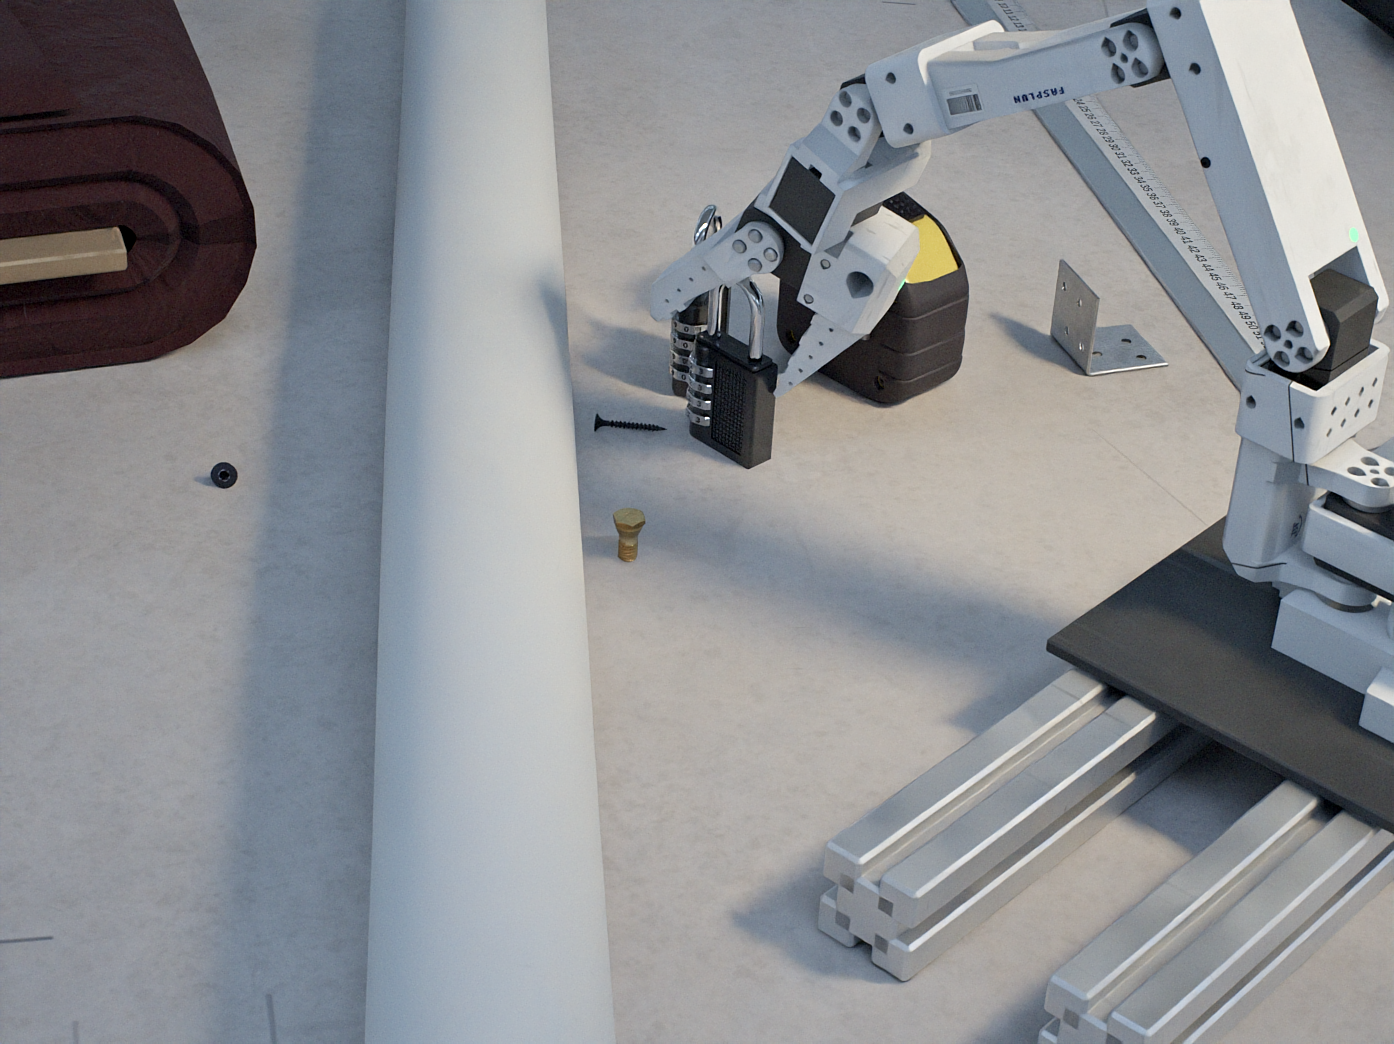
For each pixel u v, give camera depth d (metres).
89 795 0.982
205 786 0.990
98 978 0.902
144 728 1.016
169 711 1.026
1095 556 1.145
